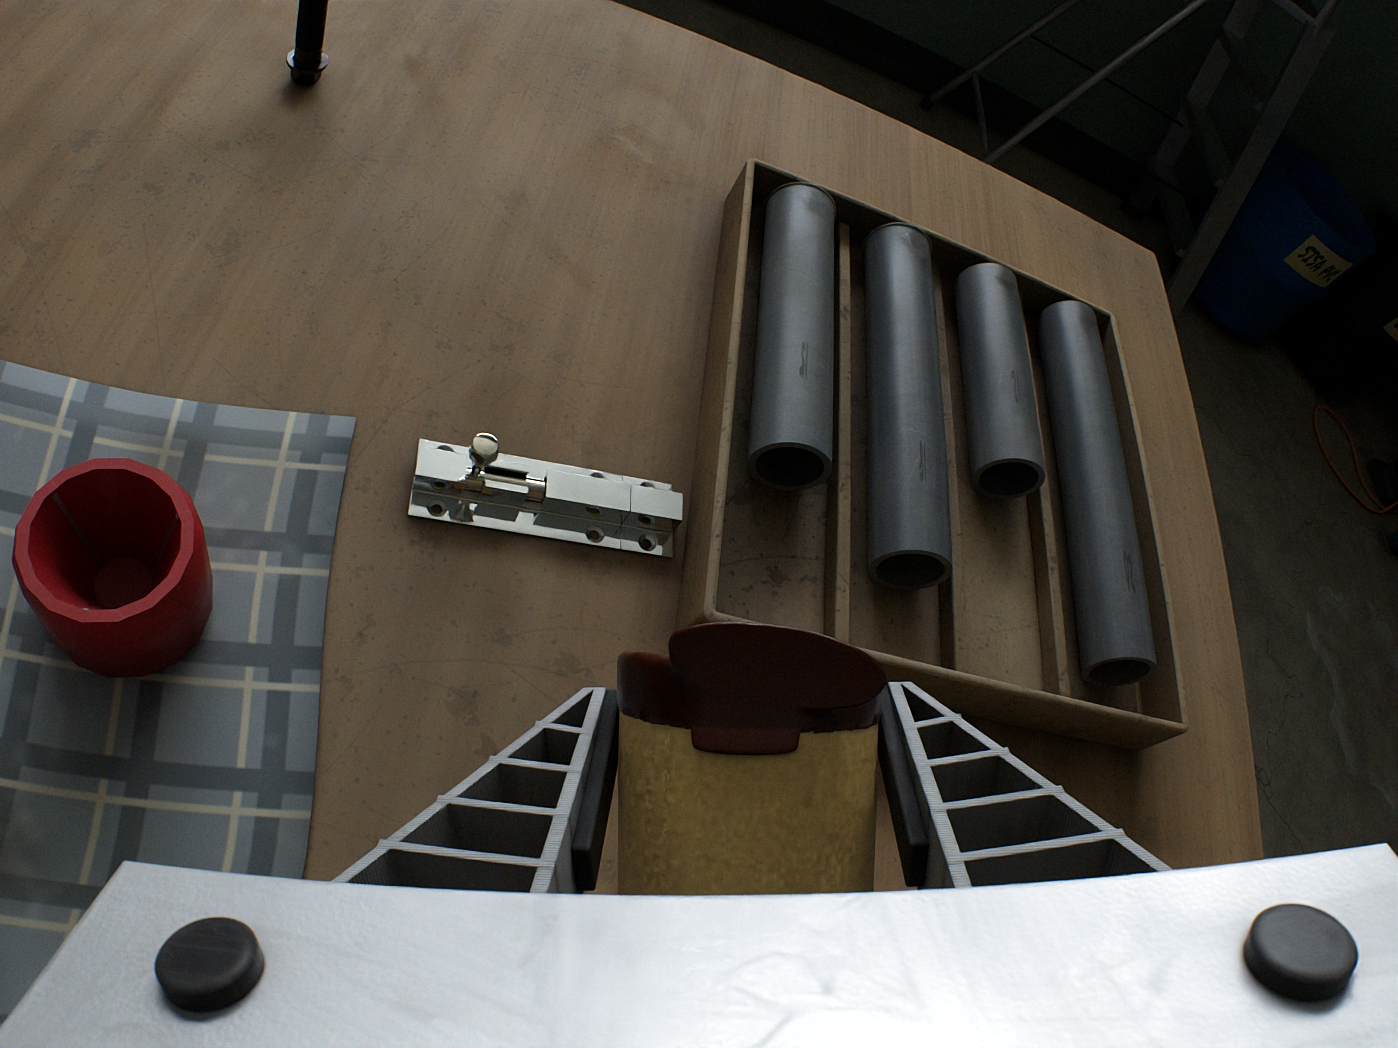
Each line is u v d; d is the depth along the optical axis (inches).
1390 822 66.37
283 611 10.92
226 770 9.83
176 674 10.07
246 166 13.71
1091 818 3.52
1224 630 17.52
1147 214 94.61
